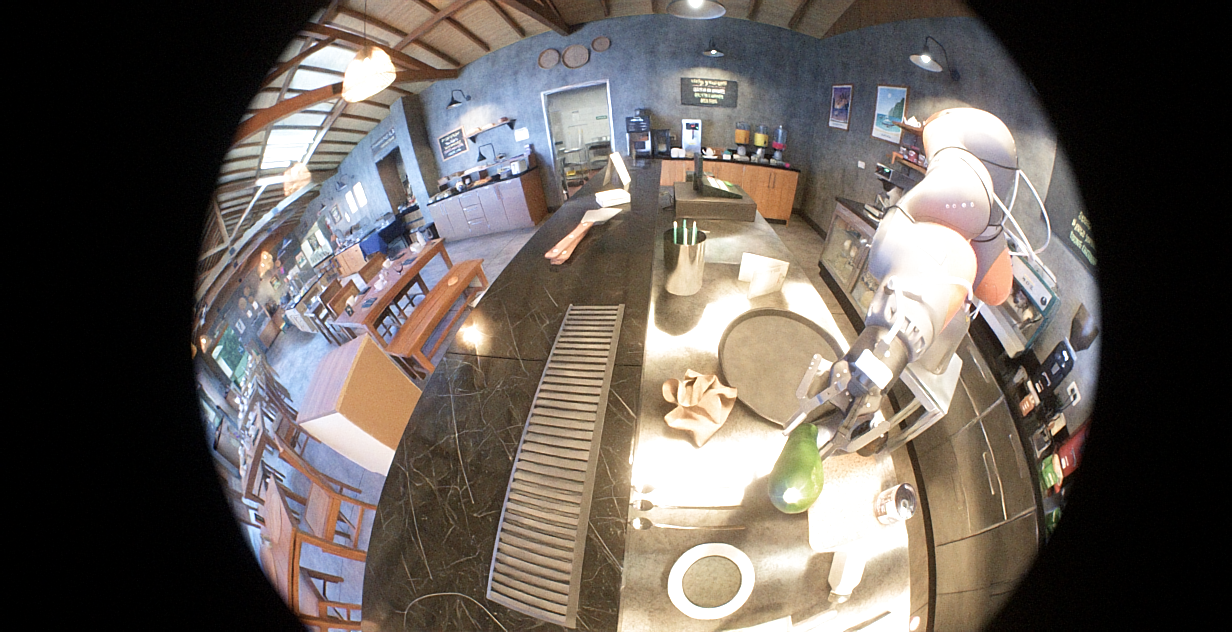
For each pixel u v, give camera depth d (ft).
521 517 0.639
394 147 8.424
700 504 1.195
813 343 1.941
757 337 2.034
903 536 0.697
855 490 1.053
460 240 12.316
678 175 9.624
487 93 7.840
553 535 0.616
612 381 1.066
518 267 1.816
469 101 7.943
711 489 1.241
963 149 0.353
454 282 5.782
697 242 2.409
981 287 0.861
